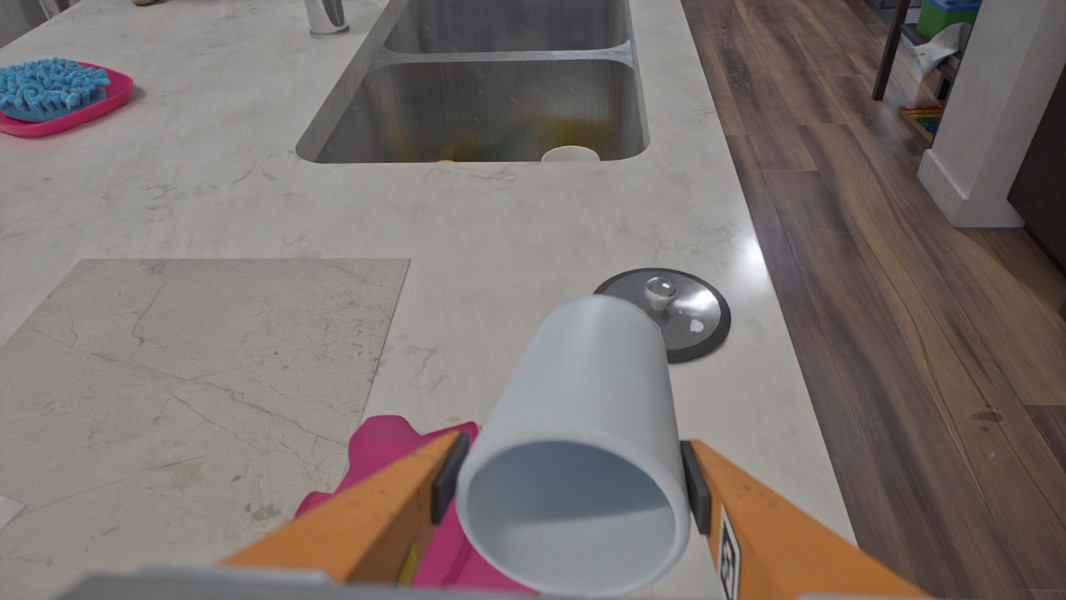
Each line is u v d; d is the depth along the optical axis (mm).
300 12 1098
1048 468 1484
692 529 389
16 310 561
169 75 923
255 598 59
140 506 414
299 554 93
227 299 559
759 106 2839
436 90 1053
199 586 61
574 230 614
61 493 423
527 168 699
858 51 3227
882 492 1456
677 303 523
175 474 430
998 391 1650
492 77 1037
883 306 1893
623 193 657
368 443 393
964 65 2111
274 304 552
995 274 1975
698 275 559
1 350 523
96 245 626
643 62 892
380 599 59
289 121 803
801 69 3099
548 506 166
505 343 509
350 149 936
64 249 624
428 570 367
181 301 559
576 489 171
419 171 704
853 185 2359
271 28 1047
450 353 503
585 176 683
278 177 706
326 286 566
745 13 3671
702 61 3212
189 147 764
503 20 1378
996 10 1949
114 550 392
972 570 1320
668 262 574
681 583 365
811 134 2642
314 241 617
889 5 3421
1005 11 1907
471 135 1092
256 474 428
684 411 453
